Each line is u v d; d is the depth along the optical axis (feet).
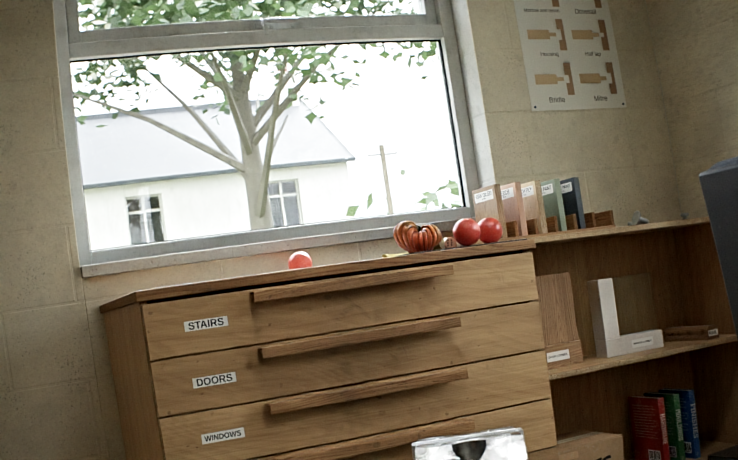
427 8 11.157
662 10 11.593
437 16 11.201
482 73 10.893
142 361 7.300
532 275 8.236
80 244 9.521
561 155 11.261
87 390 9.146
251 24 10.336
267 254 9.880
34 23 9.007
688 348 10.591
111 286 9.266
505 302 8.128
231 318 7.240
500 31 11.006
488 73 10.923
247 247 9.700
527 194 10.367
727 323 11.167
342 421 7.551
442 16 11.147
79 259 9.513
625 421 11.470
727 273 5.156
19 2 8.949
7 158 8.897
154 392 7.019
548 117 11.211
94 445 9.154
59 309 9.065
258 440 7.291
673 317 11.794
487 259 8.075
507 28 11.043
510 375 8.127
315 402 7.355
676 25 11.409
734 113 10.765
